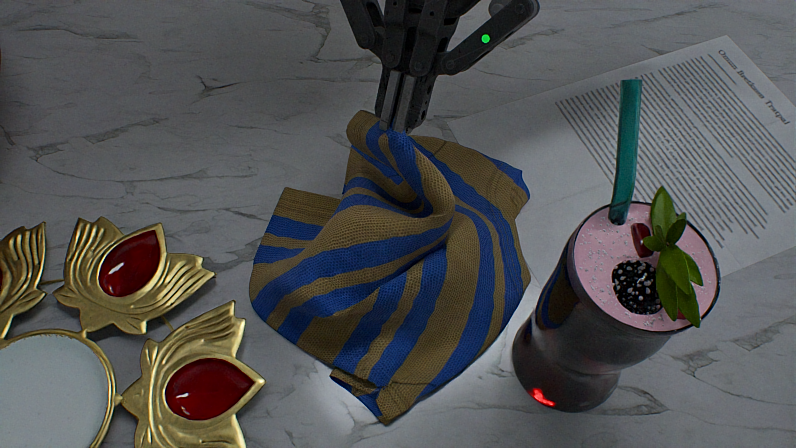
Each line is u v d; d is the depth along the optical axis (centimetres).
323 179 48.8
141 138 50.9
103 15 58.5
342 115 52.1
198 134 51.1
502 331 42.3
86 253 43.9
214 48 56.2
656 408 39.6
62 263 44.9
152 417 38.0
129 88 53.7
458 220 42.5
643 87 53.9
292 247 45.0
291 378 40.6
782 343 41.9
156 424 37.8
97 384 39.8
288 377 40.7
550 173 49.1
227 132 51.2
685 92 53.6
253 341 41.9
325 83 54.0
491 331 41.1
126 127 51.5
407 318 39.5
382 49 35.0
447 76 54.5
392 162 37.9
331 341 41.2
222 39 56.8
